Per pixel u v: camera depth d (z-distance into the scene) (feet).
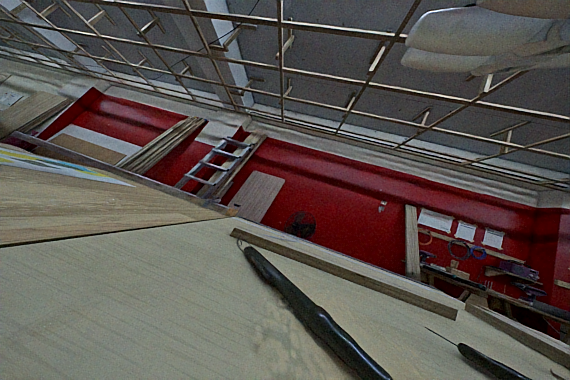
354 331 0.492
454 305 1.429
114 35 7.160
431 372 0.430
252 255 0.754
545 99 4.113
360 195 7.041
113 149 8.840
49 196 0.700
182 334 0.294
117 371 0.213
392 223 6.575
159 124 9.294
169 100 9.826
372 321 0.599
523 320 5.231
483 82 3.738
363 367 0.316
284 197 7.304
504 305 5.250
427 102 5.248
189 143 8.693
